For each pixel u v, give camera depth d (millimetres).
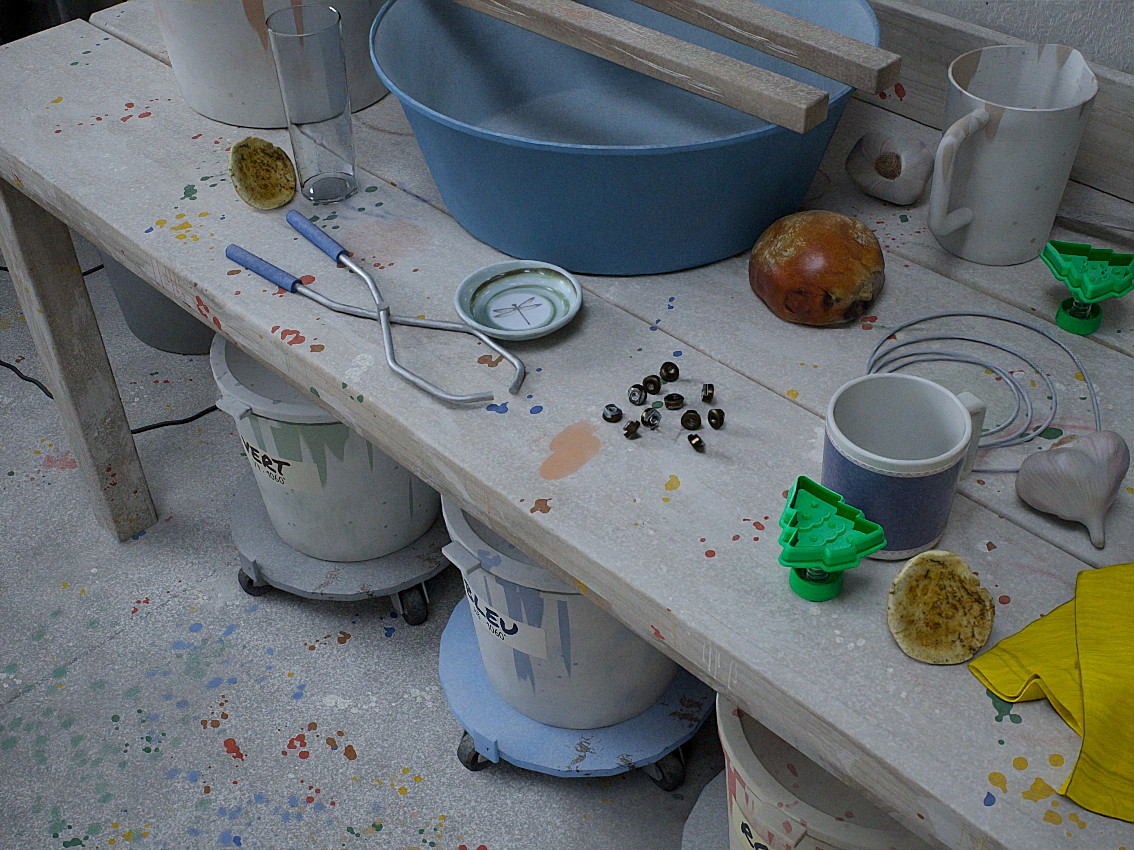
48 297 1504
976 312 1005
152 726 1524
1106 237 1086
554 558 864
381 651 1599
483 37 1228
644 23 1267
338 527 1550
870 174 1112
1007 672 746
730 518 852
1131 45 1092
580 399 946
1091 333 990
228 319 1057
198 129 1264
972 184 1019
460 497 993
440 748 1491
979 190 1018
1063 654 752
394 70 1089
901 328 999
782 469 885
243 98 1238
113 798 1452
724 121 1240
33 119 1288
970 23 1166
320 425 1426
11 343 2088
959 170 1022
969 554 823
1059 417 918
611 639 1295
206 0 1172
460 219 1102
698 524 848
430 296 1046
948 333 993
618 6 1262
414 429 926
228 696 1554
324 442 1450
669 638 810
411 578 1575
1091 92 996
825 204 1135
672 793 1440
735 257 1077
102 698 1556
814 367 967
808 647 770
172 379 2009
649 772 1428
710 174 975
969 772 704
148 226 1135
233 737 1510
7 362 2051
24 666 1595
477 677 1461
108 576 1704
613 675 1340
